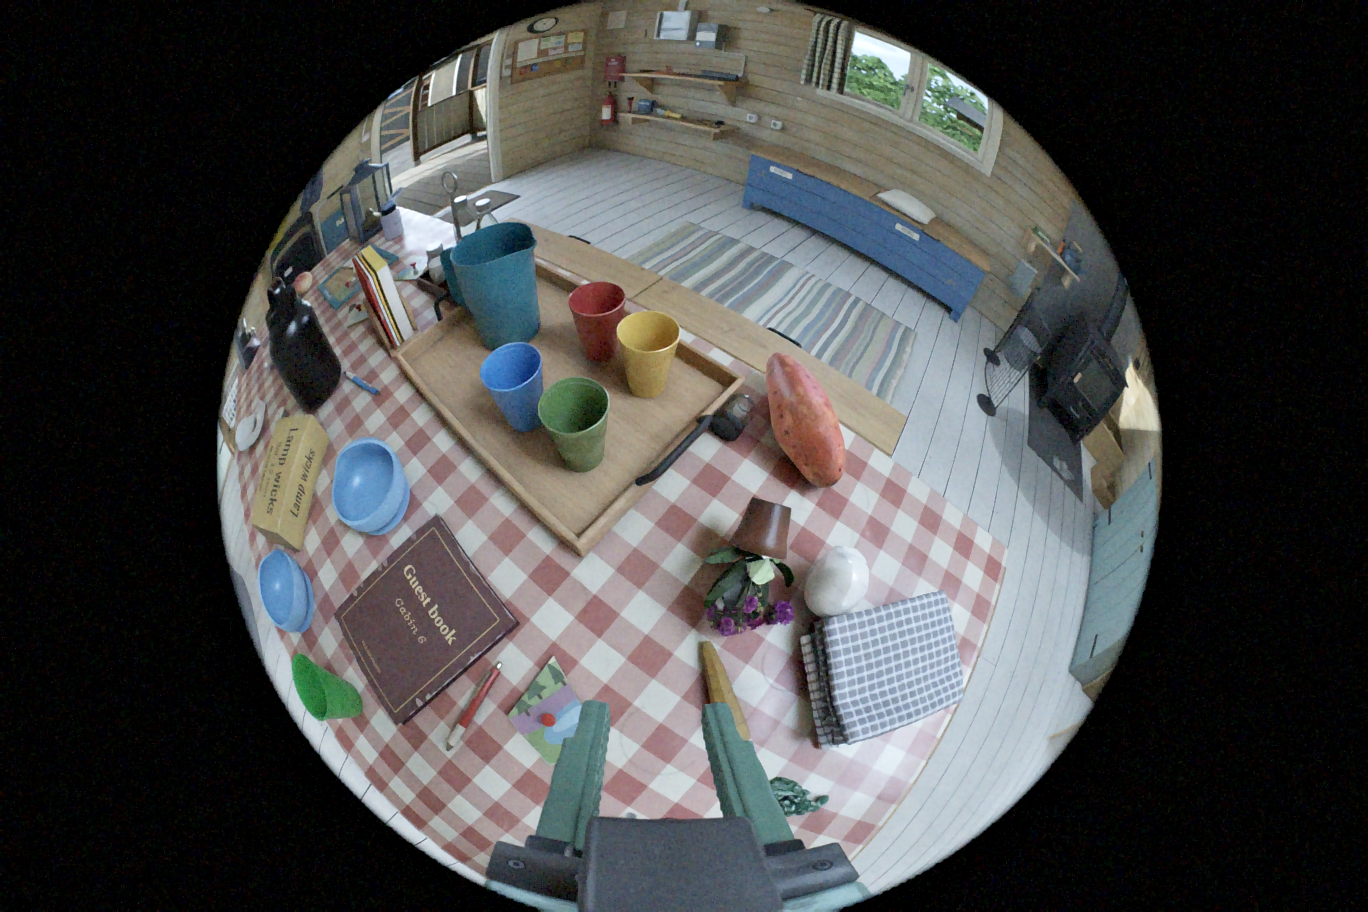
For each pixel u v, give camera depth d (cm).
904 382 172.0
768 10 111.5
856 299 198.3
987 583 47.5
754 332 110.3
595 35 182.3
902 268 207.1
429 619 37.3
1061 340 167.1
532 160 268.1
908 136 162.6
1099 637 87.4
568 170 266.7
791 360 54.2
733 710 36.2
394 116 359.1
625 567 45.6
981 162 142.3
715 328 109.5
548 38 153.4
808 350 172.6
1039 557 132.4
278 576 33.8
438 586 39.4
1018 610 119.8
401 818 57.8
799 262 211.7
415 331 60.2
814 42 126.3
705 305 114.2
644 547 47.0
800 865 5.2
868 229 202.8
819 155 213.3
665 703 38.4
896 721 31.6
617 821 5.4
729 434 53.6
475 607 39.0
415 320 63.0
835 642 37.3
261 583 28.5
